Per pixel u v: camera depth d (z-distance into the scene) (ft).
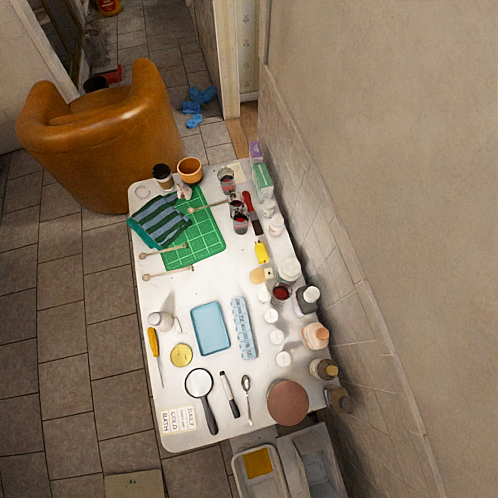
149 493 3.898
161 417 2.422
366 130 1.411
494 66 0.679
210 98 7.347
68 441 4.202
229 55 5.572
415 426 1.498
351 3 1.206
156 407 2.460
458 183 0.936
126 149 4.477
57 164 4.280
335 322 2.529
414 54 0.958
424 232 1.177
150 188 3.419
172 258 3.048
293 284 2.878
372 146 1.398
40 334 4.903
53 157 4.108
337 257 2.136
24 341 4.833
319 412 4.200
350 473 3.140
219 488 4.036
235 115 7.119
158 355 2.620
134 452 4.205
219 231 3.194
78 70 7.381
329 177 2.002
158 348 2.654
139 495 3.876
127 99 4.290
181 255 3.065
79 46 7.761
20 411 4.332
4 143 6.378
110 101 5.578
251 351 2.612
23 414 4.316
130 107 4.175
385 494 2.126
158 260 3.044
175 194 3.380
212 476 4.108
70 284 5.318
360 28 1.208
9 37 4.383
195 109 7.155
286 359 2.457
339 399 2.158
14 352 4.739
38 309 5.091
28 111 4.395
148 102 4.411
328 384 2.580
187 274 2.990
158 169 3.118
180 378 2.572
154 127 4.716
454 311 1.091
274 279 2.992
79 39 7.880
